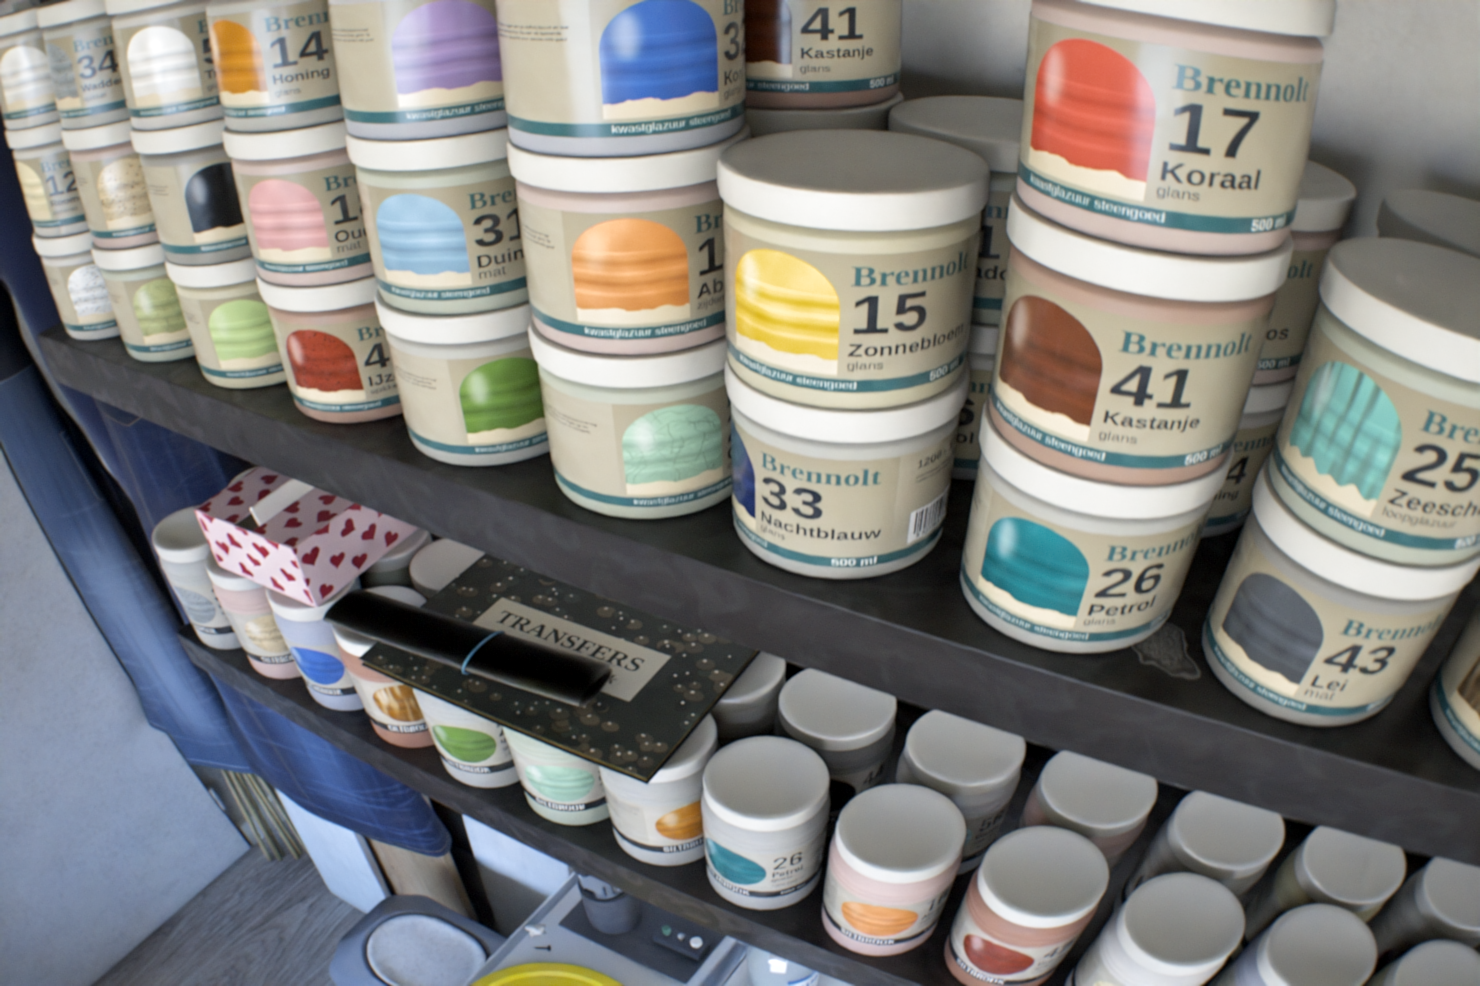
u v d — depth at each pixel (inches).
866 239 13.45
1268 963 19.20
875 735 26.28
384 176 16.74
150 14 17.32
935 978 24.83
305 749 50.07
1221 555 17.90
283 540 29.00
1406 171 16.80
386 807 52.06
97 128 20.69
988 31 19.52
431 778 31.29
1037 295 12.76
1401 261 11.68
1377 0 14.98
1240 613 14.42
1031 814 24.79
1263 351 15.45
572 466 18.85
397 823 52.99
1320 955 19.13
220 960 68.82
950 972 24.97
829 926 25.93
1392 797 13.55
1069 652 15.97
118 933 66.34
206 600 34.10
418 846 54.42
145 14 17.32
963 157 14.53
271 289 20.16
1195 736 14.90
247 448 24.06
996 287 17.16
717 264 16.30
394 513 22.21
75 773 60.42
